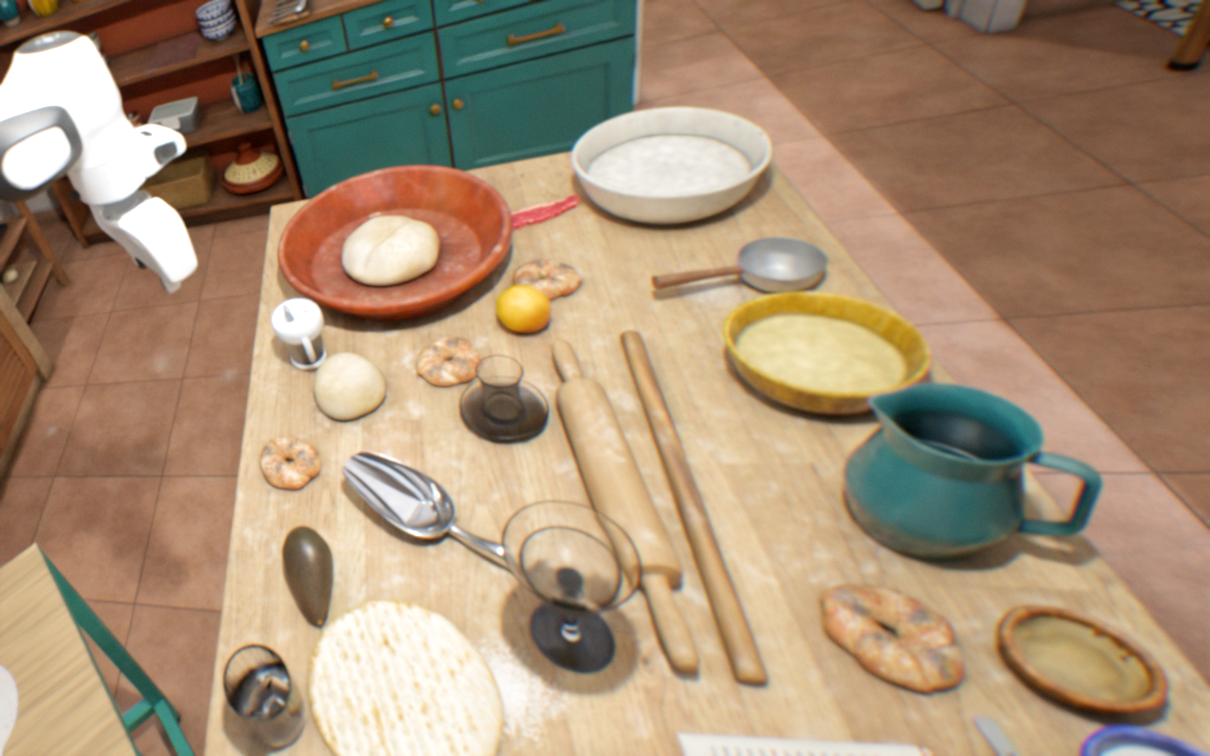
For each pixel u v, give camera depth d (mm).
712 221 1078
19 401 2551
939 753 586
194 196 3077
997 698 596
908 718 608
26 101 659
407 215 1355
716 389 885
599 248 1126
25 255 3599
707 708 665
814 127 2176
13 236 2905
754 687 662
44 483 2347
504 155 2417
